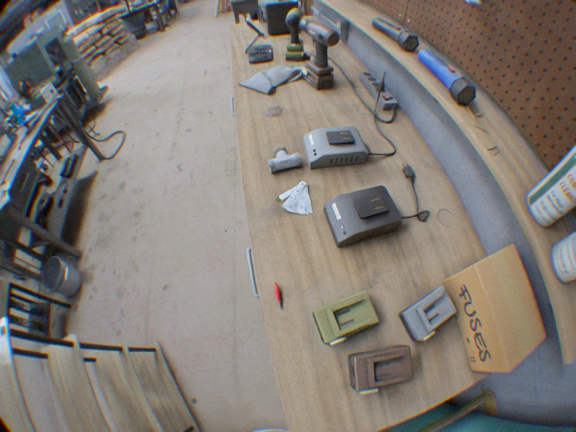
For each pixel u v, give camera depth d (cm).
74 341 59.2
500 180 30.7
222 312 133.7
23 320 85.0
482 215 52.1
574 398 14.6
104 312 129.9
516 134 35.6
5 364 24.3
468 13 32.4
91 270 144.4
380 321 46.2
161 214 166.3
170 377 109.4
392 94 82.1
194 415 102.3
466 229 55.3
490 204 48.5
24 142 101.1
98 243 155.4
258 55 97.1
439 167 65.4
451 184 62.4
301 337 45.4
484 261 37.9
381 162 66.1
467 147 52.7
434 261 51.8
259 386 112.9
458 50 41.2
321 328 42.5
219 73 260.2
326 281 50.9
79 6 467.0
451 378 38.3
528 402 29.3
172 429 93.1
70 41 152.4
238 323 130.6
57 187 152.8
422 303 43.5
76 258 148.2
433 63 41.4
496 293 34.7
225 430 98.8
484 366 34.0
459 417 45.0
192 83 253.2
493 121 36.9
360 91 83.5
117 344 88.5
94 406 48.2
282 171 65.0
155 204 170.7
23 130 111.7
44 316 104.4
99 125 231.9
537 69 23.1
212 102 228.9
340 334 40.9
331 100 80.2
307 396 39.4
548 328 29.5
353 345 44.2
